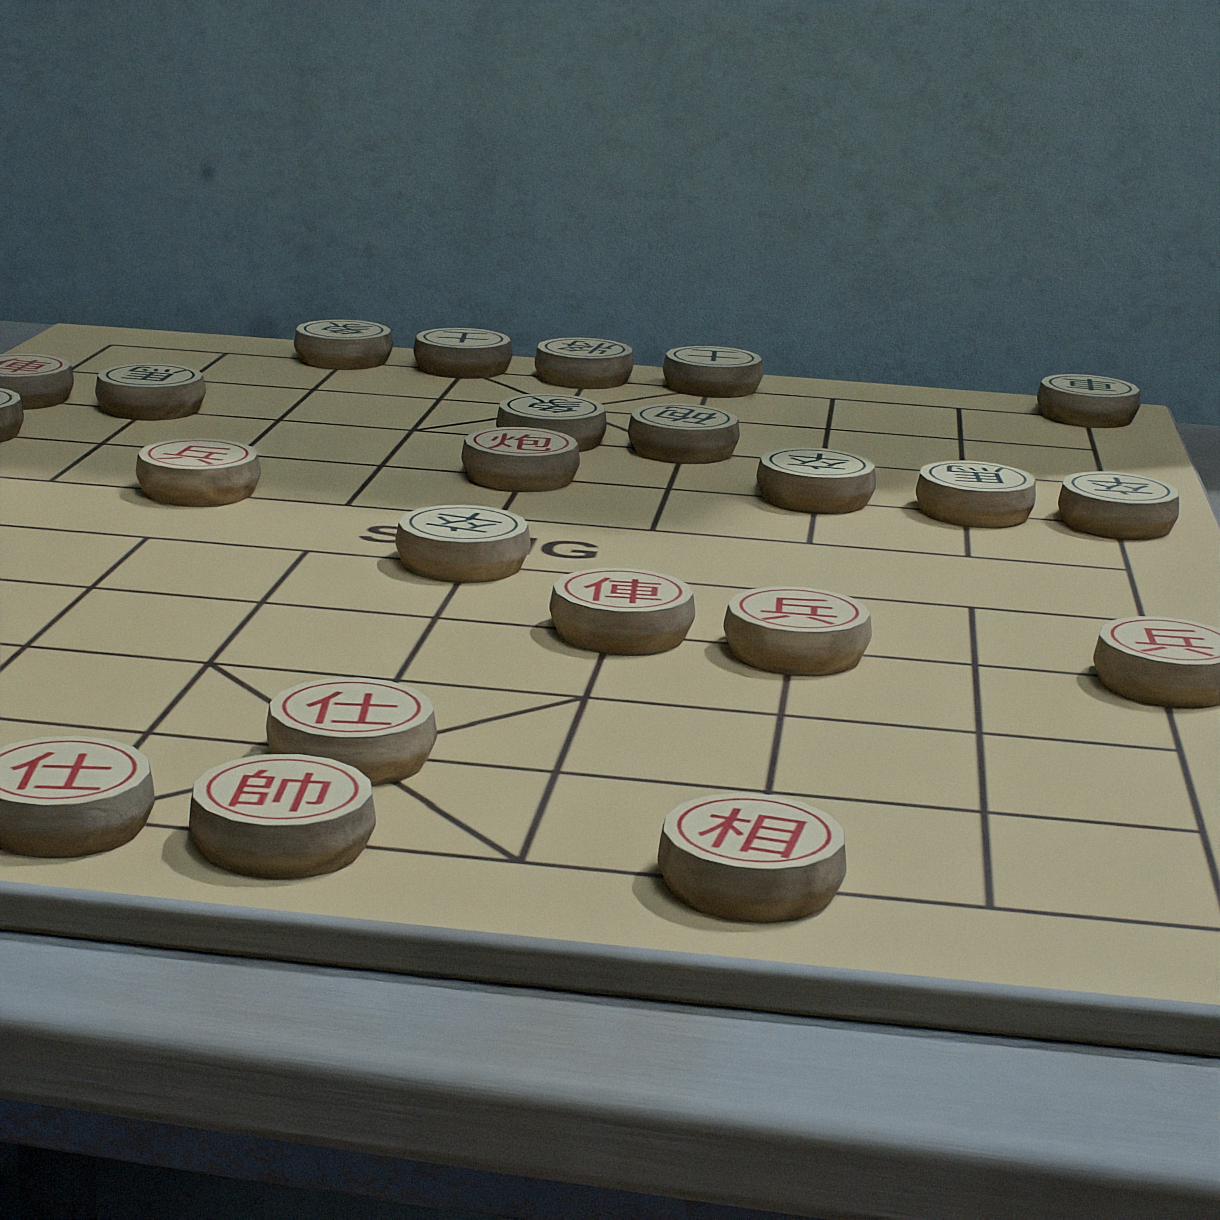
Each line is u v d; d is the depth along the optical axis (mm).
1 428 664
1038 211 810
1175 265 807
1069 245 812
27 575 553
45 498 615
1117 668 506
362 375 769
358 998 381
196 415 708
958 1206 349
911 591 574
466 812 432
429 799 437
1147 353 819
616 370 765
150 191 868
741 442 707
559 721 479
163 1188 1009
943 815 441
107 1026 369
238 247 868
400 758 441
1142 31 785
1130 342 818
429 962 387
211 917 390
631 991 384
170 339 808
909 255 823
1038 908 404
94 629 519
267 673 497
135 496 621
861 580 580
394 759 441
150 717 470
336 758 437
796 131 817
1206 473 735
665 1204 386
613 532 610
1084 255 812
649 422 681
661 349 851
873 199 820
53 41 857
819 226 826
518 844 420
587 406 696
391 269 860
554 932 387
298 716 445
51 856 404
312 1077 363
